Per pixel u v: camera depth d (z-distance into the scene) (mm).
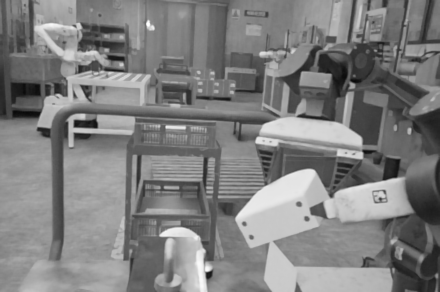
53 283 836
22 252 2226
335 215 398
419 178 365
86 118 4908
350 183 3891
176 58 8013
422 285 876
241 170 3598
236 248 2413
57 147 913
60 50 4719
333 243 2578
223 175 3396
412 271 875
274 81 8063
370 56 690
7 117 5907
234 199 2879
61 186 937
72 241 2378
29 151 4262
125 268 905
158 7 12963
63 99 4995
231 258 2291
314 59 657
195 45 13282
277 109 7733
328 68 674
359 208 375
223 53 13374
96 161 4054
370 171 3354
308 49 657
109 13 12885
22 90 6981
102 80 4359
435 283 906
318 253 2429
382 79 726
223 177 3366
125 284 845
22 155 4097
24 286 821
